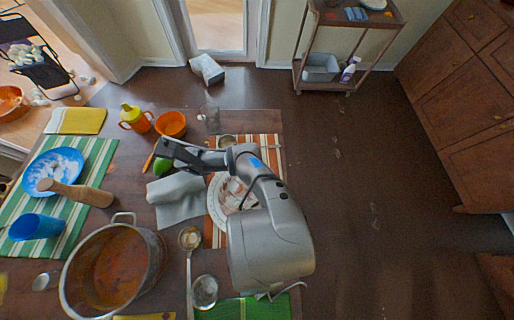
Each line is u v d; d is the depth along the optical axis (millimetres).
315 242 1266
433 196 1452
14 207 580
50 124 713
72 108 742
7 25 1376
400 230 1326
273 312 493
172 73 1922
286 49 1852
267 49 1846
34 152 666
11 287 493
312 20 1608
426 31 1568
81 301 413
